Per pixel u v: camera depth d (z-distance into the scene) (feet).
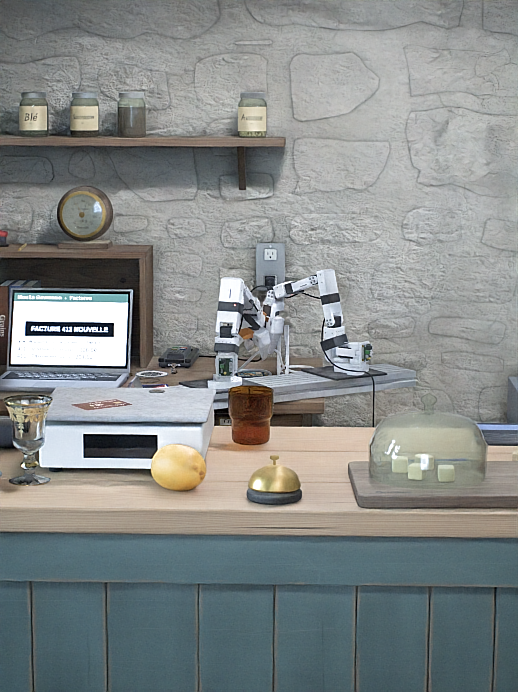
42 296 14.746
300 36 15.327
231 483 8.757
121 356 14.608
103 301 14.696
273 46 15.350
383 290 15.658
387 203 15.546
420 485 8.451
